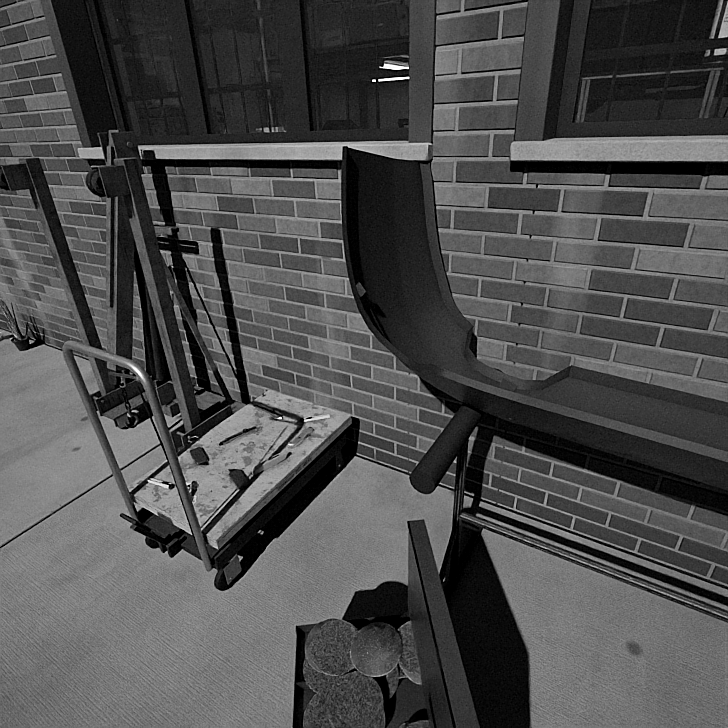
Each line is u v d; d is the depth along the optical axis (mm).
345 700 1018
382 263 1444
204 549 1515
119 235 2047
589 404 1352
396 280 1503
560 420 1018
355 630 1149
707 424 1236
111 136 1919
